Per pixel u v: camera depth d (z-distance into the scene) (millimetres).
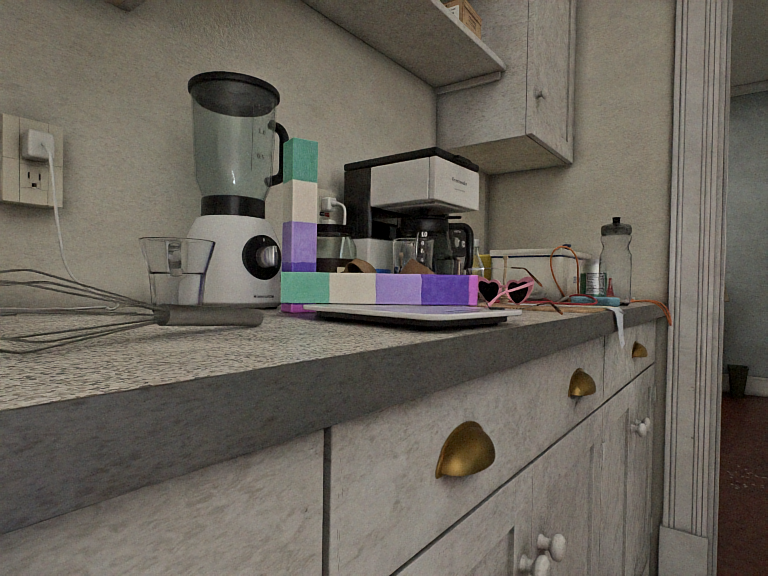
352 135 1233
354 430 340
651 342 1452
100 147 753
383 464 369
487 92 1451
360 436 346
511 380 571
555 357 705
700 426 1458
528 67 1376
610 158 1628
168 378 219
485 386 513
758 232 4303
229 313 432
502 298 1081
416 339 390
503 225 1862
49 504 171
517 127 1394
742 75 4139
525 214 1809
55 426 172
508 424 567
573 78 1681
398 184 1037
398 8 1101
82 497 180
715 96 1434
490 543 534
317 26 1124
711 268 1441
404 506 394
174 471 209
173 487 232
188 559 239
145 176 811
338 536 329
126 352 295
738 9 3165
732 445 2922
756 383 4302
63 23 709
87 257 742
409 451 398
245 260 725
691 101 1474
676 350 1496
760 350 4296
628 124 1594
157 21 821
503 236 1863
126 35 781
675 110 1495
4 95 655
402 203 1040
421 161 999
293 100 1070
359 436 345
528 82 1376
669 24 1522
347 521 336
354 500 342
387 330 461
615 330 931
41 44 687
